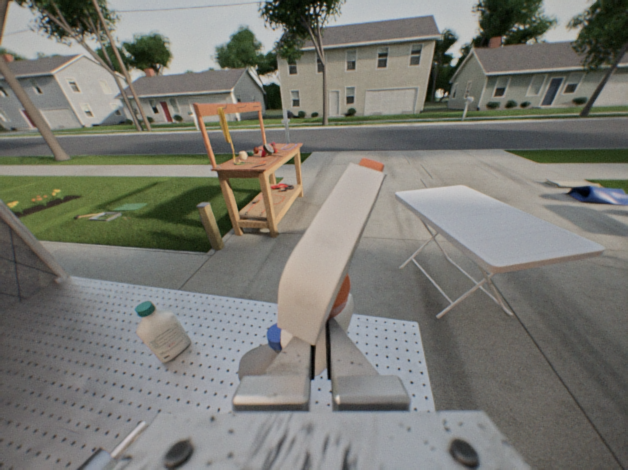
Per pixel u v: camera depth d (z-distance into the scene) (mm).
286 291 92
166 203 3935
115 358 555
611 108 16732
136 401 470
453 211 1590
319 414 63
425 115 18791
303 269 89
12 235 708
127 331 621
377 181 122
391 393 73
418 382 477
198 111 2078
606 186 3701
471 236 1300
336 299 131
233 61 48759
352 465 50
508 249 1177
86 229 3200
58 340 607
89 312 687
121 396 480
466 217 1503
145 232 3043
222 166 2424
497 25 40633
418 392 461
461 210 1598
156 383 500
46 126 7661
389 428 59
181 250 2626
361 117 20466
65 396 485
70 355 567
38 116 7458
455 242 1295
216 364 530
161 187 4726
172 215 3475
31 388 502
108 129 22087
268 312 656
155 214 3512
